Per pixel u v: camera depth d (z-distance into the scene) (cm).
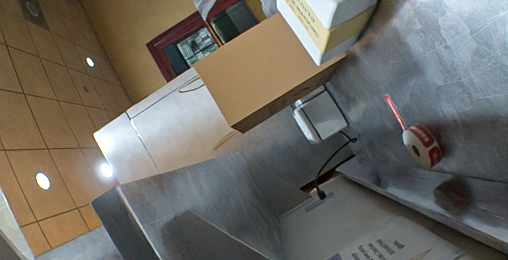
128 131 156.7
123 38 614.6
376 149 103.2
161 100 155.8
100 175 361.6
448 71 43.2
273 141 150.7
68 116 362.1
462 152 51.0
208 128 153.4
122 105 556.5
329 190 129.9
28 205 226.3
